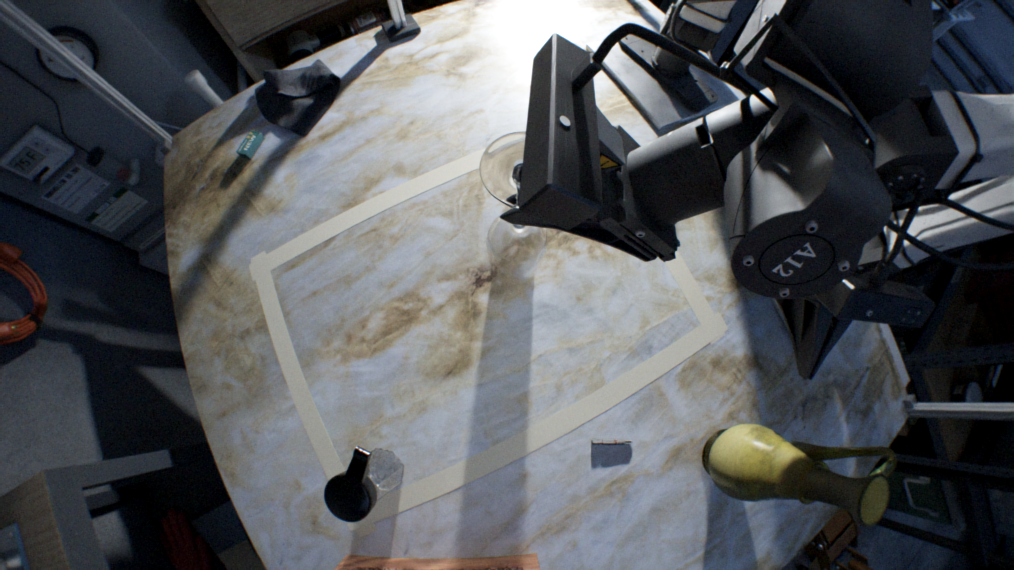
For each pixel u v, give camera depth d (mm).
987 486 443
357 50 504
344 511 240
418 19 530
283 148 445
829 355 406
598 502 348
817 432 376
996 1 1290
